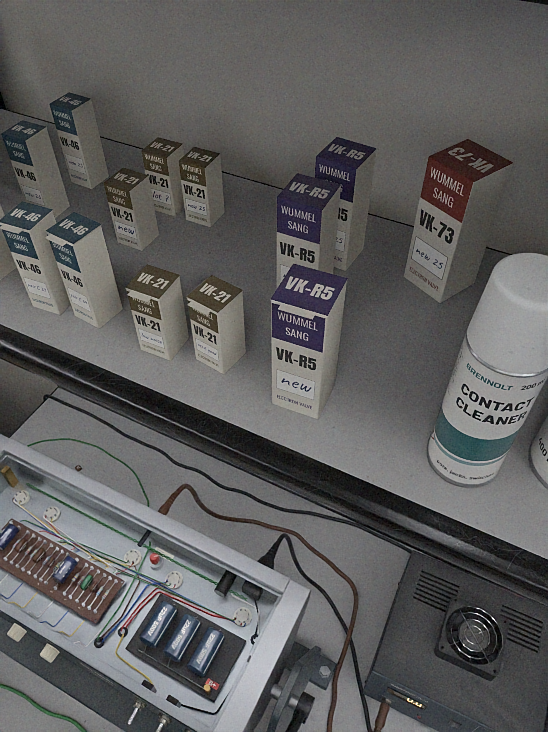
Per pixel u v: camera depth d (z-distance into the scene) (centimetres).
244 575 76.8
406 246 61.2
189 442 47.7
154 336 49.3
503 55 54.6
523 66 54.4
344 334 52.9
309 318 38.5
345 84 63.2
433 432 43.1
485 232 52.4
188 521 108.4
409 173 66.7
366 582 101.2
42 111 86.9
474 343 34.6
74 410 124.9
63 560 82.6
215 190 61.5
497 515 41.5
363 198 54.7
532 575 38.9
